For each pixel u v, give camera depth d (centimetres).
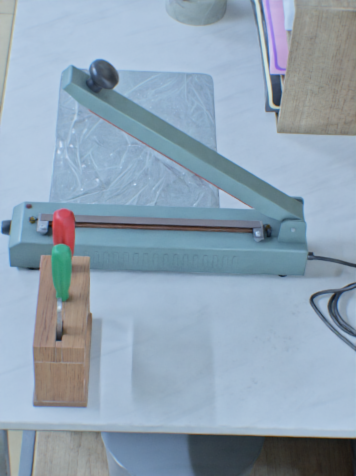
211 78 203.3
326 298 169.6
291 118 192.0
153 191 183.1
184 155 157.5
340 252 176.1
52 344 145.3
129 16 214.4
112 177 184.7
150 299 167.6
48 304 149.8
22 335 161.8
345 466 221.4
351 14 177.9
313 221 180.4
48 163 186.1
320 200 183.7
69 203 171.6
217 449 187.3
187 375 158.6
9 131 190.9
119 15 214.4
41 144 189.1
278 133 194.3
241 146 191.5
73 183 183.3
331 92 188.3
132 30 211.6
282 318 166.5
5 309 164.9
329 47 182.1
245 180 162.5
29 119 193.2
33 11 213.7
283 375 159.5
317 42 181.4
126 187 183.3
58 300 142.9
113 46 208.0
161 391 156.5
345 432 154.4
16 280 168.7
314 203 183.2
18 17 212.2
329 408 156.1
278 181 186.2
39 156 187.2
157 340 162.5
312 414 155.3
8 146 188.4
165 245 166.8
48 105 195.9
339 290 168.5
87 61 204.6
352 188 186.0
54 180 183.5
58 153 187.9
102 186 183.2
